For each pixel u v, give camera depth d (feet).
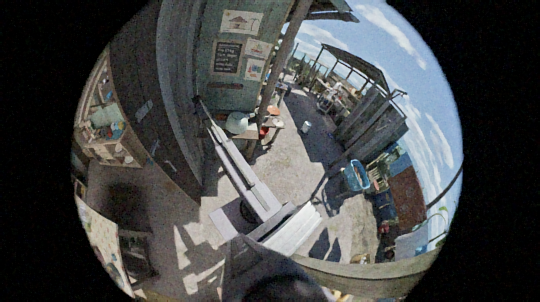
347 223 5.898
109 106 1.462
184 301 1.413
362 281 0.409
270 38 2.180
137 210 2.974
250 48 2.386
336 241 5.069
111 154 2.356
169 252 2.756
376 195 7.852
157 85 1.052
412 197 2.018
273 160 6.945
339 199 6.770
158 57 0.766
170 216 3.669
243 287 0.186
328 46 9.126
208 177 5.269
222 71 2.777
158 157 1.453
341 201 6.726
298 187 6.424
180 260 2.769
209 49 2.121
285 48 2.200
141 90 0.739
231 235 1.518
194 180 3.742
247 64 2.822
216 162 5.820
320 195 6.536
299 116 10.682
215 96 3.555
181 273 2.402
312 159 7.959
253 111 4.478
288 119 9.790
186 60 1.697
